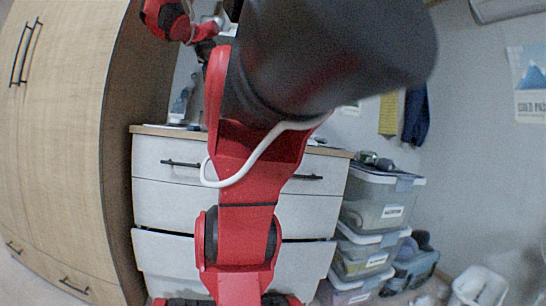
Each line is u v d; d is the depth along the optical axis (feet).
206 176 2.004
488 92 2.398
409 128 3.749
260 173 1.057
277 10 0.254
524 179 1.517
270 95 0.504
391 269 2.543
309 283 2.478
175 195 1.956
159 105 2.674
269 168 1.058
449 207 3.311
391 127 3.821
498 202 2.059
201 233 1.201
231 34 2.668
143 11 1.098
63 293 1.263
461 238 2.767
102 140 1.344
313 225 2.339
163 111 2.897
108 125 1.406
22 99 0.917
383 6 0.223
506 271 1.366
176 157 1.914
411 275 2.618
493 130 2.338
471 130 2.922
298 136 1.097
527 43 1.086
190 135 1.888
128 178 1.911
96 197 1.322
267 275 1.380
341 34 0.207
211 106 0.776
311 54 0.269
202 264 1.257
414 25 0.248
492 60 2.138
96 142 1.277
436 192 3.781
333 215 2.381
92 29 1.099
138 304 1.760
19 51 0.758
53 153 1.149
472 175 2.824
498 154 2.200
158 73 2.379
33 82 0.952
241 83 0.603
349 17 0.201
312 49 0.258
